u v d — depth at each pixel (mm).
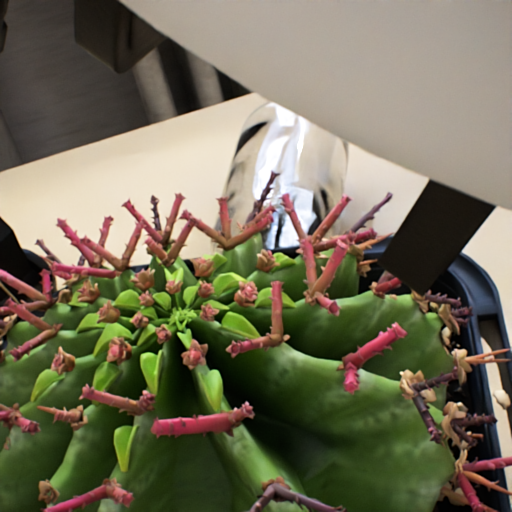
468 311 141
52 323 144
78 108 956
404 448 123
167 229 150
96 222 356
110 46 68
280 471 116
